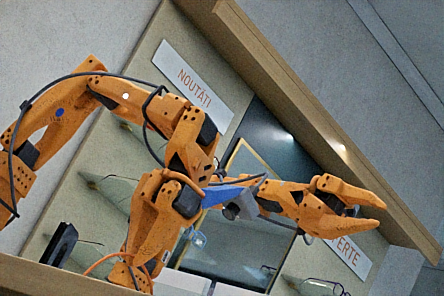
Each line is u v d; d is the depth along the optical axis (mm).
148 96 1313
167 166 1284
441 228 5858
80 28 3434
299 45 4135
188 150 1265
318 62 4219
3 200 1350
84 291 956
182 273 1733
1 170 1344
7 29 3253
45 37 3348
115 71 3547
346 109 4363
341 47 4302
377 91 4486
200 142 1304
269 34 4018
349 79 4356
